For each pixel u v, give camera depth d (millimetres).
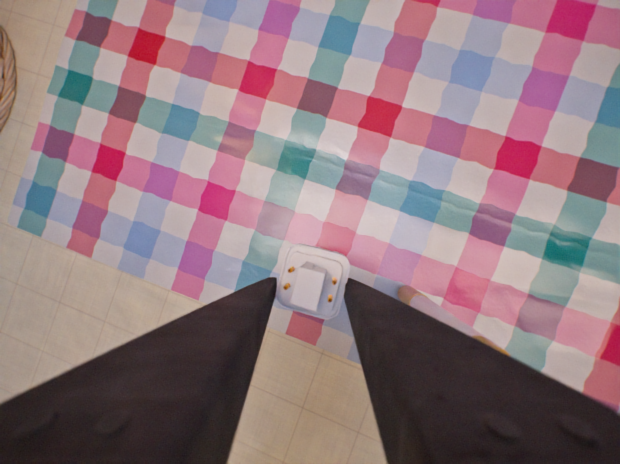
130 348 66
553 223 224
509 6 231
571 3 226
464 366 59
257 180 252
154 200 266
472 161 231
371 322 84
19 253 283
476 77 233
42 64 283
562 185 223
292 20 252
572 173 223
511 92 230
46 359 277
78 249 274
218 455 54
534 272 224
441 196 235
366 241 241
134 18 271
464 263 230
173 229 263
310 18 251
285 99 251
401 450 51
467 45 234
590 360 216
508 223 228
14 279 283
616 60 221
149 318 265
